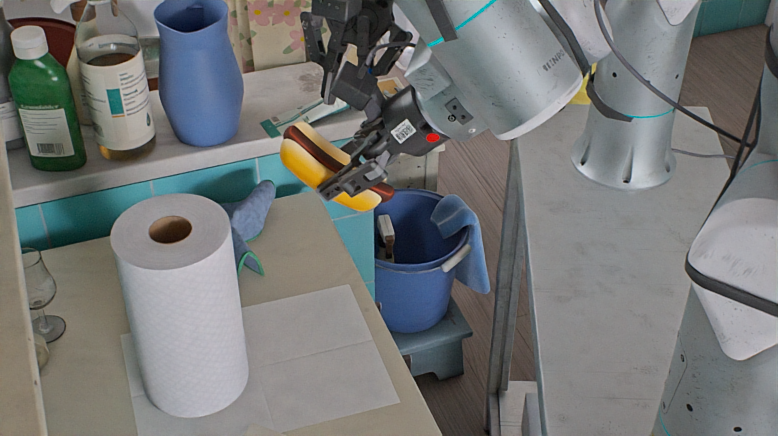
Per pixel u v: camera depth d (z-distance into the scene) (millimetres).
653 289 1371
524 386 2131
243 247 1319
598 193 1528
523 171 1570
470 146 3032
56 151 1388
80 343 1271
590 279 1386
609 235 1455
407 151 1127
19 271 739
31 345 686
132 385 1218
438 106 1070
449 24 916
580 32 983
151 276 1040
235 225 1373
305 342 1271
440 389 2320
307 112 1498
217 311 1099
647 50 1399
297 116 1499
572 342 1298
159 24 1345
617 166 1524
